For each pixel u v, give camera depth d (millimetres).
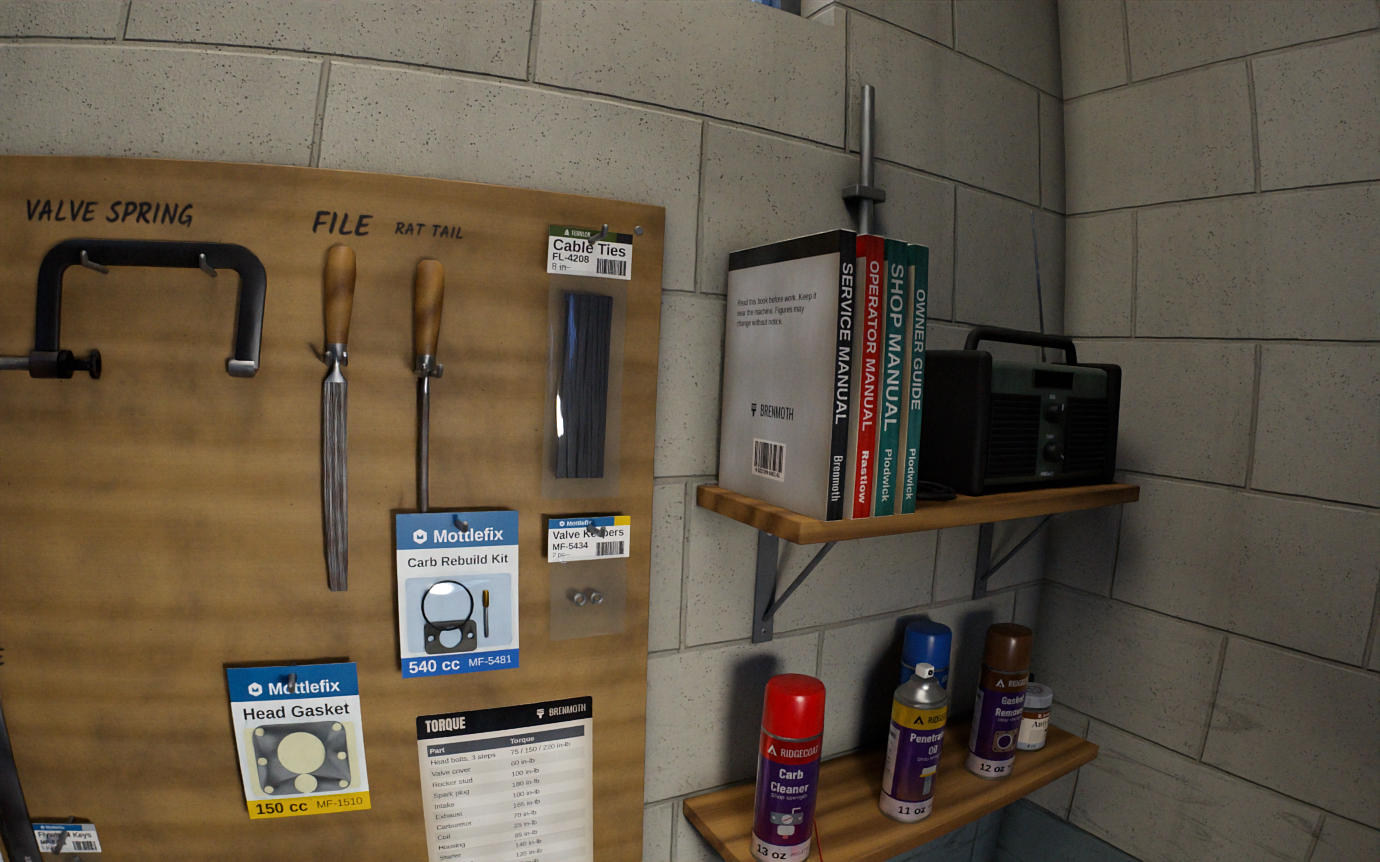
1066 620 1096
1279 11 749
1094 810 1006
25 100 463
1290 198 774
